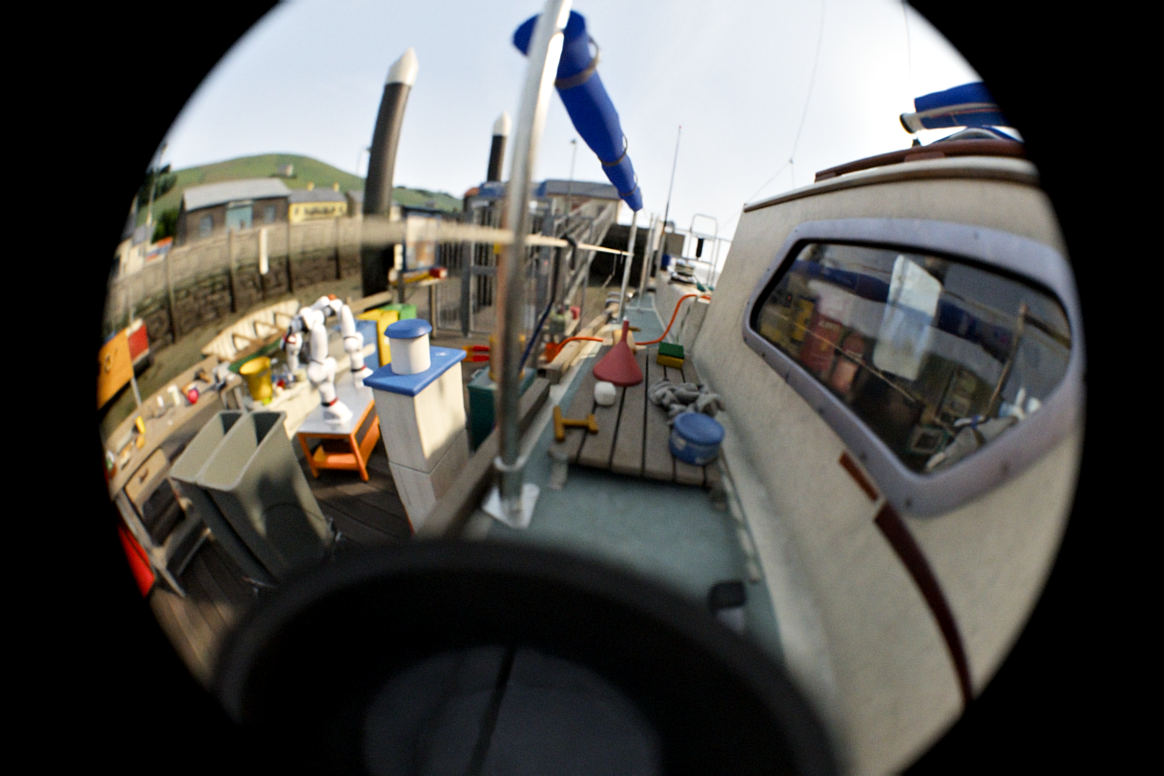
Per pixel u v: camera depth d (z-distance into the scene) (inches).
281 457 30.69
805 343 16.28
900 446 7.68
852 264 12.35
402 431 30.62
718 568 11.35
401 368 29.48
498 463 13.08
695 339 39.29
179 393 24.29
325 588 2.83
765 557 11.62
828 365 13.66
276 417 32.47
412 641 4.09
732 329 27.96
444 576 4.07
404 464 32.93
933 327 6.67
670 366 30.19
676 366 30.01
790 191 19.87
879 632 4.69
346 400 69.99
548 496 15.40
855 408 10.92
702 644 3.11
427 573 3.95
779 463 15.39
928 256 6.68
